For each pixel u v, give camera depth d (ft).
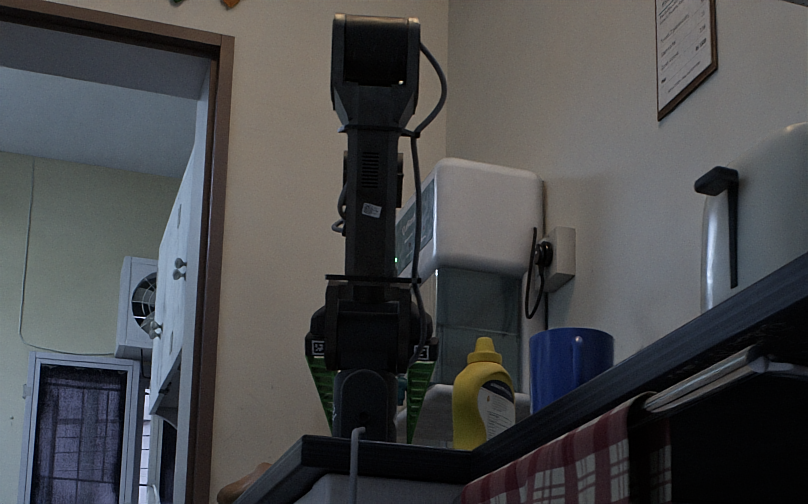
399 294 4.088
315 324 5.095
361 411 3.931
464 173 7.401
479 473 3.807
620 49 6.792
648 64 6.459
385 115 3.893
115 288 16.957
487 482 3.297
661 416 2.528
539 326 7.419
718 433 3.242
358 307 5.046
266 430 8.761
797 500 4.122
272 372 8.845
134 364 16.674
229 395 8.711
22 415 16.264
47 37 8.867
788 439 3.294
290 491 4.092
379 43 3.938
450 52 9.691
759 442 3.332
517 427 3.539
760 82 5.423
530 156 7.935
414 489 3.847
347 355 4.092
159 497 16.263
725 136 5.674
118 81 9.474
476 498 3.361
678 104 6.120
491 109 8.697
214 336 8.692
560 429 3.260
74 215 16.926
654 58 6.400
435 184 7.412
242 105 9.098
